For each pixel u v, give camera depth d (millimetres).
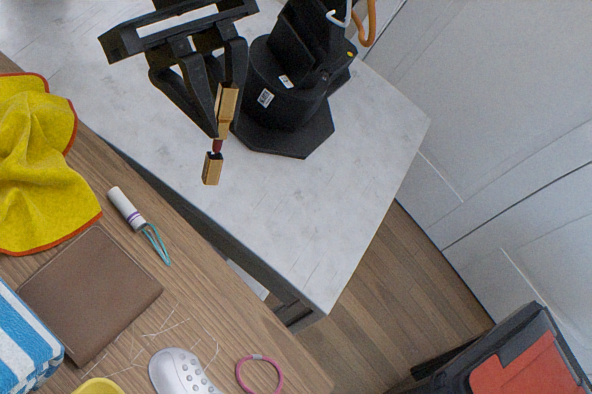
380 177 678
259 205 656
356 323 1318
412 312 1332
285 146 672
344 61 667
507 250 1152
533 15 803
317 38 540
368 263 1364
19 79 548
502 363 770
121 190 518
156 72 403
